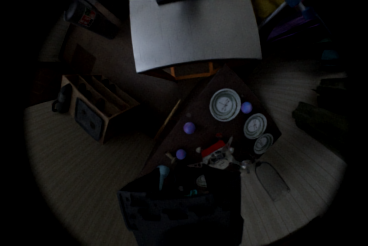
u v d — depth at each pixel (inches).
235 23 7.13
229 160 11.55
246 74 36.83
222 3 6.26
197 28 7.59
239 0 5.87
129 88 40.16
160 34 7.80
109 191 17.16
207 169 4.87
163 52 8.53
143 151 36.64
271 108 17.68
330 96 4.78
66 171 11.96
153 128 47.25
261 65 30.14
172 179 15.98
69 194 9.40
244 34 7.53
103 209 12.82
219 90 9.69
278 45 24.62
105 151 24.77
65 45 27.15
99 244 6.29
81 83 23.22
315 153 6.45
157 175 5.10
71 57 31.15
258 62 33.10
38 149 8.01
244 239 6.81
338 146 2.67
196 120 11.85
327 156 4.82
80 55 31.55
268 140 12.50
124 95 39.51
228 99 10.55
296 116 7.63
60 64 27.54
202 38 7.98
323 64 6.55
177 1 6.32
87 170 16.60
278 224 5.39
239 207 2.91
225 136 12.64
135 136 39.92
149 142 43.25
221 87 10.41
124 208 2.44
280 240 3.76
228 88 10.43
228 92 10.07
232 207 2.91
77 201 9.82
